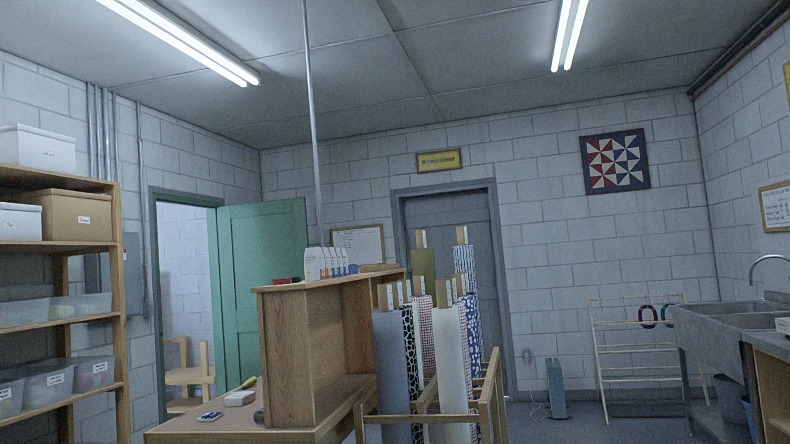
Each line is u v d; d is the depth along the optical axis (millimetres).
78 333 2987
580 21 2751
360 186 5079
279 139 5034
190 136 4242
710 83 3929
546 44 3264
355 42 2972
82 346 3005
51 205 2433
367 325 2231
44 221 2440
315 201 5186
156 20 2357
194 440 1579
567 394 4501
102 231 2702
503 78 3832
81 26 2536
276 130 4705
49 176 2457
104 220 2722
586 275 4518
